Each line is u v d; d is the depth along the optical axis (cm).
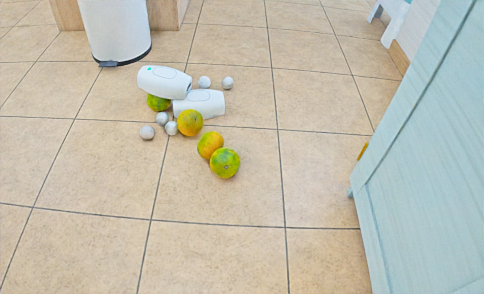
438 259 38.0
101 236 68.1
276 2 156.4
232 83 102.8
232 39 127.4
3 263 61.2
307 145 89.9
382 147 57.2
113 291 60.1
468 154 34.1
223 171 76.6
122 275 62.6
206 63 114.7
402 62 117.2
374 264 56.0
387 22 151.9
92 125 91.2
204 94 93.6
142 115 94.9
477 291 29.2
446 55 38.7
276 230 71.7
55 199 73.6
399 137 51.9
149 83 88.0
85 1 92.1
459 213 34.9
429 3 97.7
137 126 91.7
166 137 89.3
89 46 121.2
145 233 69.5
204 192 77.8
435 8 94.3
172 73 89.6
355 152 89.0
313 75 113.3
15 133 87.6
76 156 83.1
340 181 81.8
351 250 68.8
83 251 65.3
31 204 72.0
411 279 43.9
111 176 79.4
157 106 92.5
